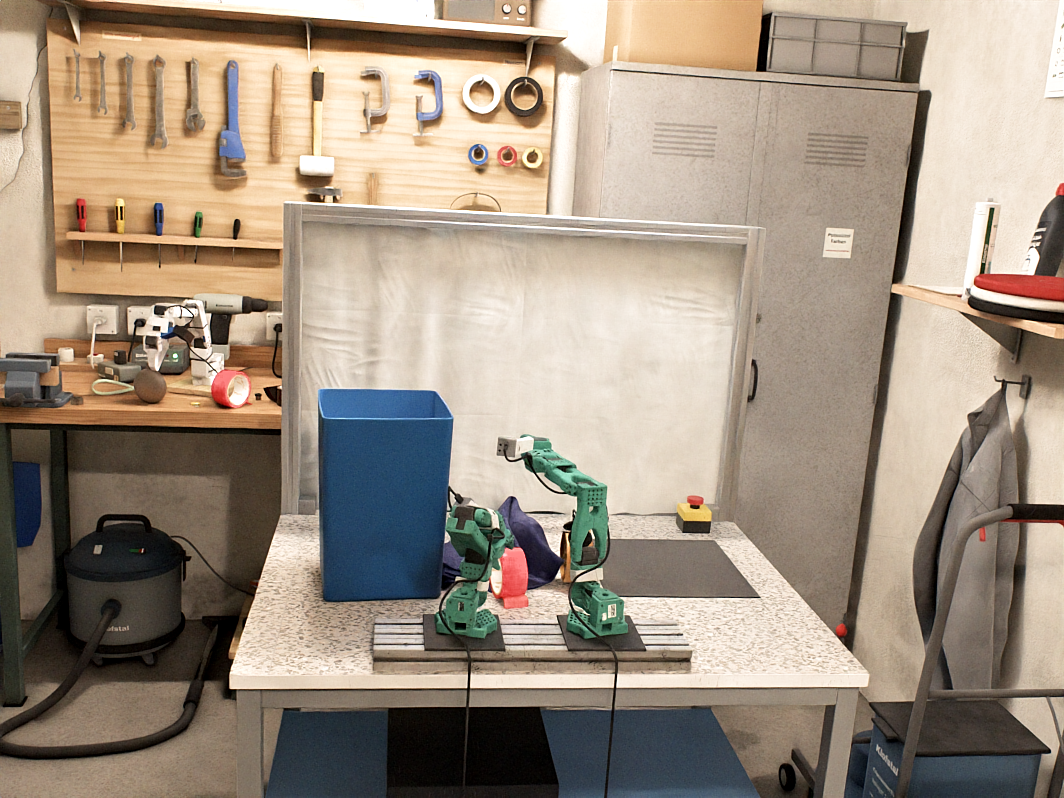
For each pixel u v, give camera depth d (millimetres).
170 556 3214
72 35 3091
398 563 2040
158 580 3159
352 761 2406
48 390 2776
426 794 2068
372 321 2473
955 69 2925
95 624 3122
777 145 3013
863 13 3420
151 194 3222
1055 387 2453
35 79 3144
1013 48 2655
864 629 3373
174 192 3229
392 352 2498
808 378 3191
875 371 3214
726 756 2521
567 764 2447
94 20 3123
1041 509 2095
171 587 3215
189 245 3271
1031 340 2546
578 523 1874
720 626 2034
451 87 3264
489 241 2458
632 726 2629
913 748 2209
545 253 2477
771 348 3153
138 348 3223
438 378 2534
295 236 2351
